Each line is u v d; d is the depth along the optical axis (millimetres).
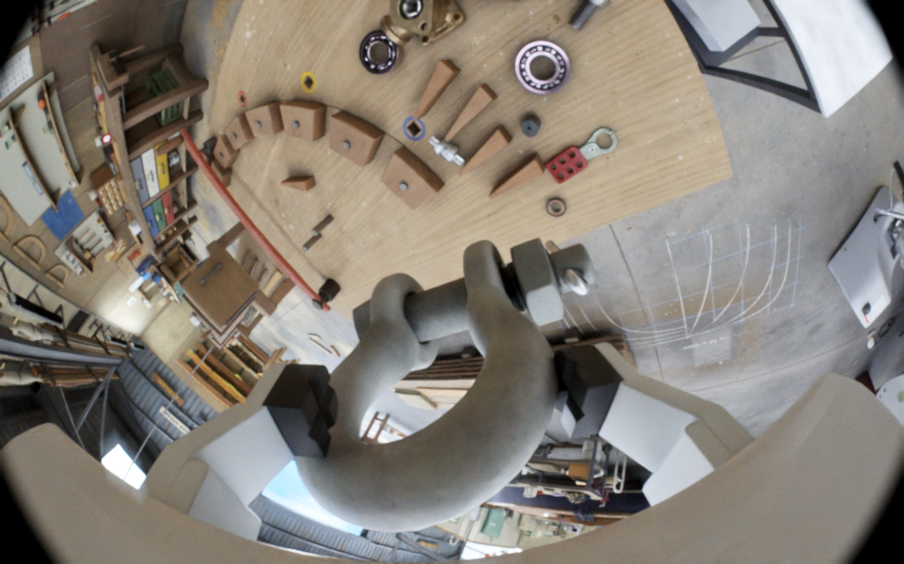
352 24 339
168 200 2074
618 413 52
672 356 1588
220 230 2941
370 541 7614
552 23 265
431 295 131
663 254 1184
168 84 1187
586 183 402
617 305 1509
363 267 772
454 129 391
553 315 113
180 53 1212
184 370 5540
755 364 1290
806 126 448
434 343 150
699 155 292
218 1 899
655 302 1382
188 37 1122
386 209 595
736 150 722
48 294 1087
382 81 401
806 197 605
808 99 165
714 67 489
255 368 7206
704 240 1033
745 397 1525
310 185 603
